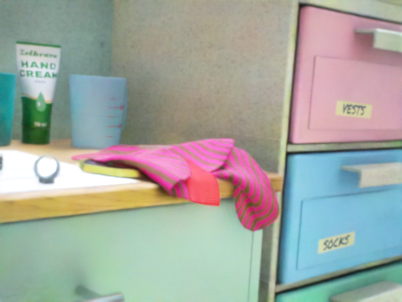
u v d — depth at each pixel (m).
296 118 0.803
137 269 0.651
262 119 0.823
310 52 0.799
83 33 1.035
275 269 0.827
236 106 0.855
